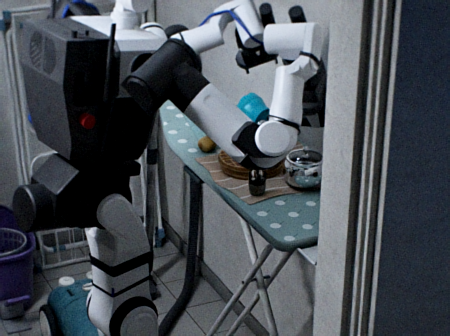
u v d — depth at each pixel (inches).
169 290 170.50
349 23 77.14
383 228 80.39
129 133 103.87
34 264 174.59
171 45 97.29
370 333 85.04
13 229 172.23
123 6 102.45
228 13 117.46
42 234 181.37
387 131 77.20
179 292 169.99
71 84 98.55
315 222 113.77
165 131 134.52
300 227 112.81
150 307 116.46
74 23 102.74
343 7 77.44
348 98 79.26
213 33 116.46
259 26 115.88
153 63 96.17
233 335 159.62
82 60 98.40
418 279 83.50
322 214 86.30
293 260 144.58
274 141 95.59
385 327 84.70
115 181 109.11
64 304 150.78
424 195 80.12
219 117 96.15
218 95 96.72
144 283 115.40
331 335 88.96
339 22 78.33
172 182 179.51
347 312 86.85
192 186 166.65
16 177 175.00
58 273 175.01
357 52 76.93
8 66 164.16
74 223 107.46
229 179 122.66
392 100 75.78
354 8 76.16
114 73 99.47
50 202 104.64
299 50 99.40
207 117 96.33
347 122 80.05
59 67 98.10
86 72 98.98
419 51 74.58
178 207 179.26
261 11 116.01
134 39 100.23
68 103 99.14
